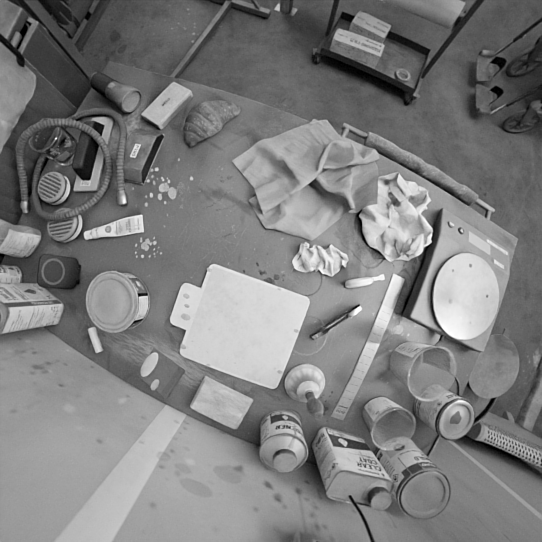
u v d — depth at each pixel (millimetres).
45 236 562
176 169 570
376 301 555
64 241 538
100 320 492
